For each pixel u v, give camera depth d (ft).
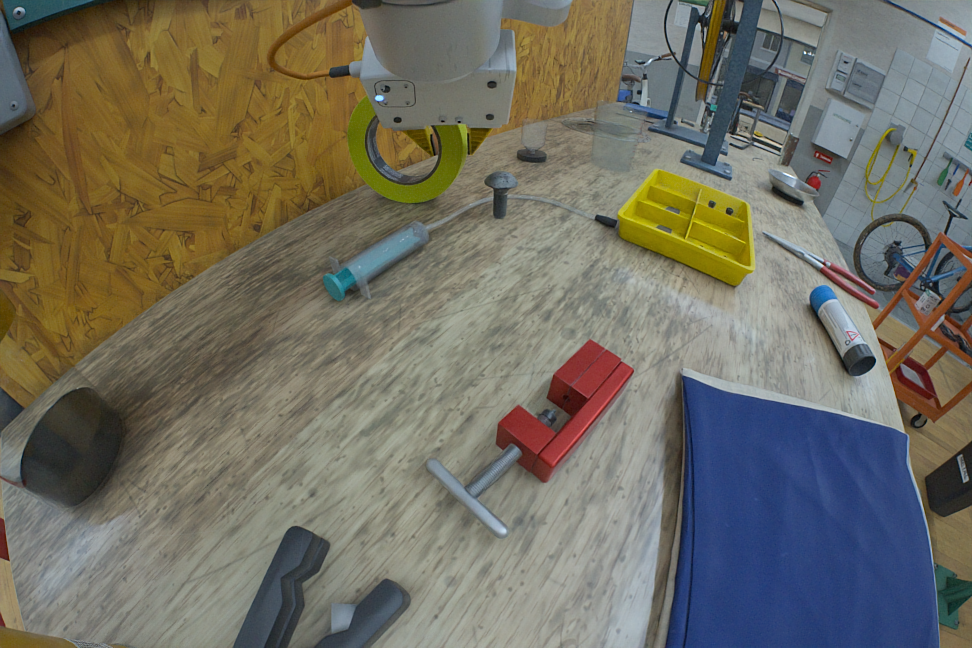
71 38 0.305
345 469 0.507
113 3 0.336
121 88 0.464
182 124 0.642
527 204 1.173
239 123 0.777
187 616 0.308
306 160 1.032
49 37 0.262
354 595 0.376
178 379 0.599
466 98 0.667
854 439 0.484
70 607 0.247
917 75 4.193
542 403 0.610
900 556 0.316
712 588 0.351
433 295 0.808
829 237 1.289
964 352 2.516
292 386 0.612
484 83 0.614
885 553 0.329
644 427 0.576
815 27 12.832
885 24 4.050
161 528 0.388
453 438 0.557
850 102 6.074
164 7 0.437
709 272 0.911
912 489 0.406
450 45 0.445
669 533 0.443
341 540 0.428
